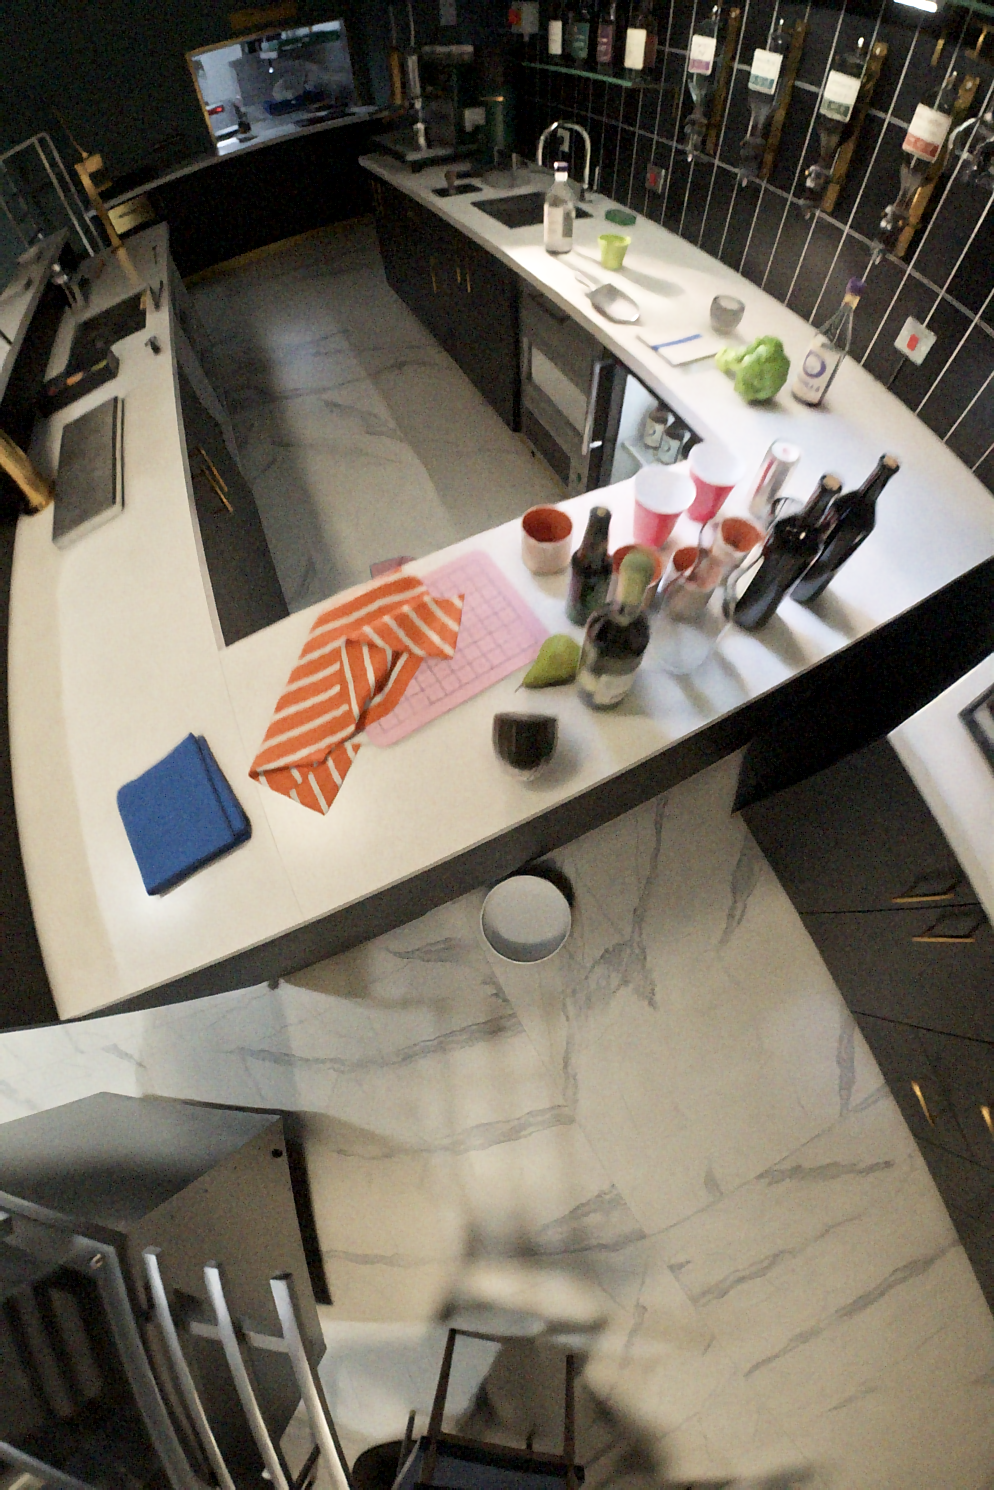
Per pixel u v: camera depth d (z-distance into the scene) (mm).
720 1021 1363
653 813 1594
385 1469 687
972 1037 787
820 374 928
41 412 1047
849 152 730
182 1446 286
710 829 1574
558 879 1523
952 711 753
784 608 818
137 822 664
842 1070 1284
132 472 955
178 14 1363
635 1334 971
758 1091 1278
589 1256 1093
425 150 1548
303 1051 1323
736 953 1436
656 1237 1112
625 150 1272
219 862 669
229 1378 495
